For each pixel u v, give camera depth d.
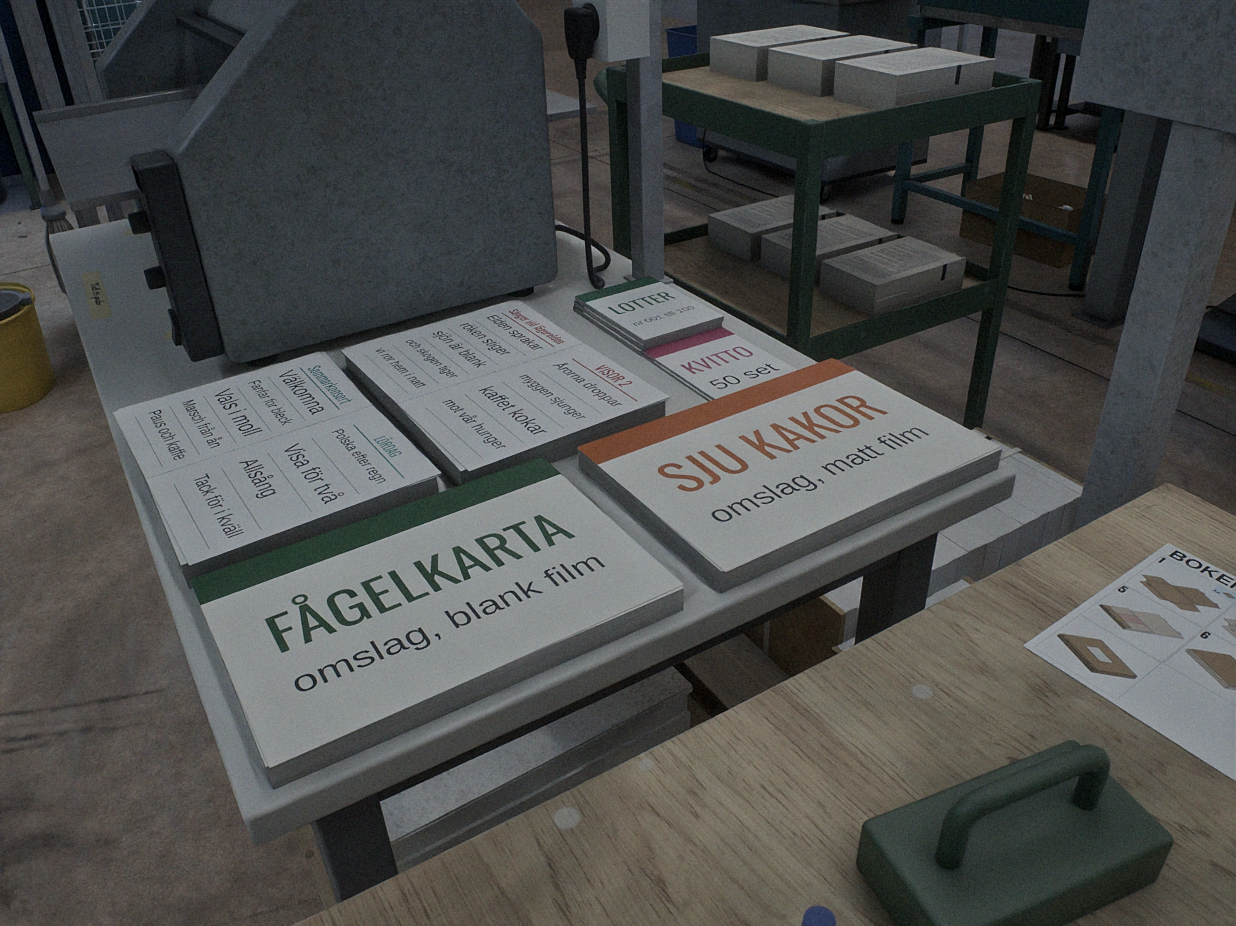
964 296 1.730
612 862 0.490
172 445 0.885
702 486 0.806
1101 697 0.569
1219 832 0.487
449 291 1.134
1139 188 2.706
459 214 1.098
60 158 1.098
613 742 1.276
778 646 1.560
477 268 1.140
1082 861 0.439
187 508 0.798
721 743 0.553
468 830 1.184
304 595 0.707
